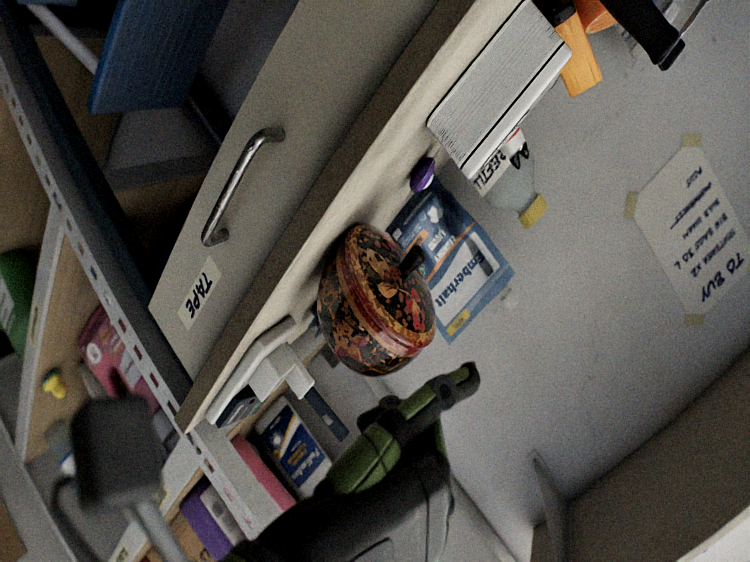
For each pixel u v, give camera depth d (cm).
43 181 56.2
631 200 63.0
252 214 39.1
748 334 58.9
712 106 54.6
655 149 59.9
